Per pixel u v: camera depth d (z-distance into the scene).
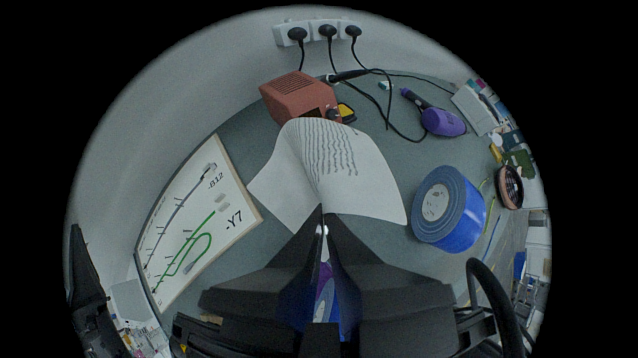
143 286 0.352
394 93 0.185
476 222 0.095
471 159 0.175
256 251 0.262
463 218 0.101
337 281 0.066
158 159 0.196
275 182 0.243
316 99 0.138
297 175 0.228
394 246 0.237
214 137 0.235
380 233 0.237
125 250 0.293
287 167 0.231
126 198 0.175
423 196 0.189
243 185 0.244
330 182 0.082
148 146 0.136
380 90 0.190
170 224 0.269
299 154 0.125
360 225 0.240
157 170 0.221
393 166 0.220
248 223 0.246
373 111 0.206
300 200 0.243
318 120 0.120
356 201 0.076
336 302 0.142
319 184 0.090
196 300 0.294
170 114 0.116
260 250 0.261
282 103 0.136
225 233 0.253
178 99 0.097
